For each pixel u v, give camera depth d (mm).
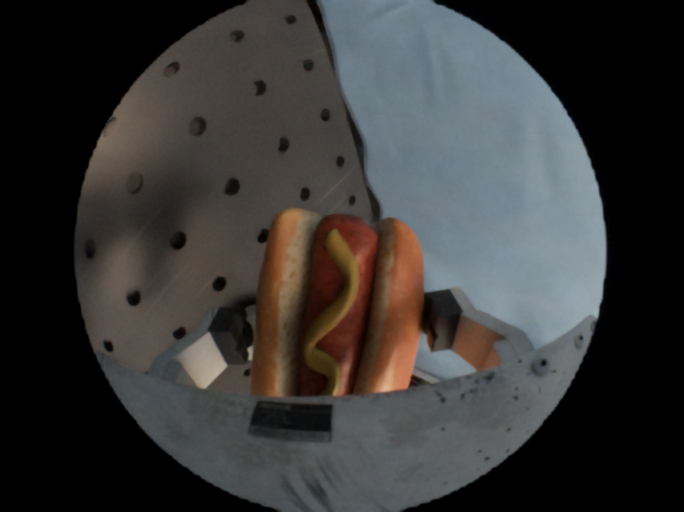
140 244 122
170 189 128
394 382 81
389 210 325
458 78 134
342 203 269
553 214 161
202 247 161
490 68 111
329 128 215
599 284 134
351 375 82
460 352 81
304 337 84
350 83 192
